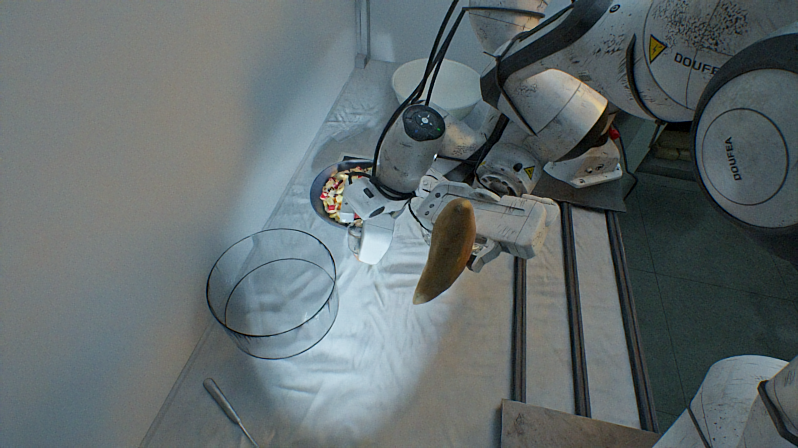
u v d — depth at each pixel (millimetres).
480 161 623
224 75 674
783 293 1821
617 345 795
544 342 791
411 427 678
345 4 1207
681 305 1750
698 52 251
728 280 1851
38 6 370
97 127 455
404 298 837
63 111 412
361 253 714
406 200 694
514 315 822
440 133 598
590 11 343
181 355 706
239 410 680
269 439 655
